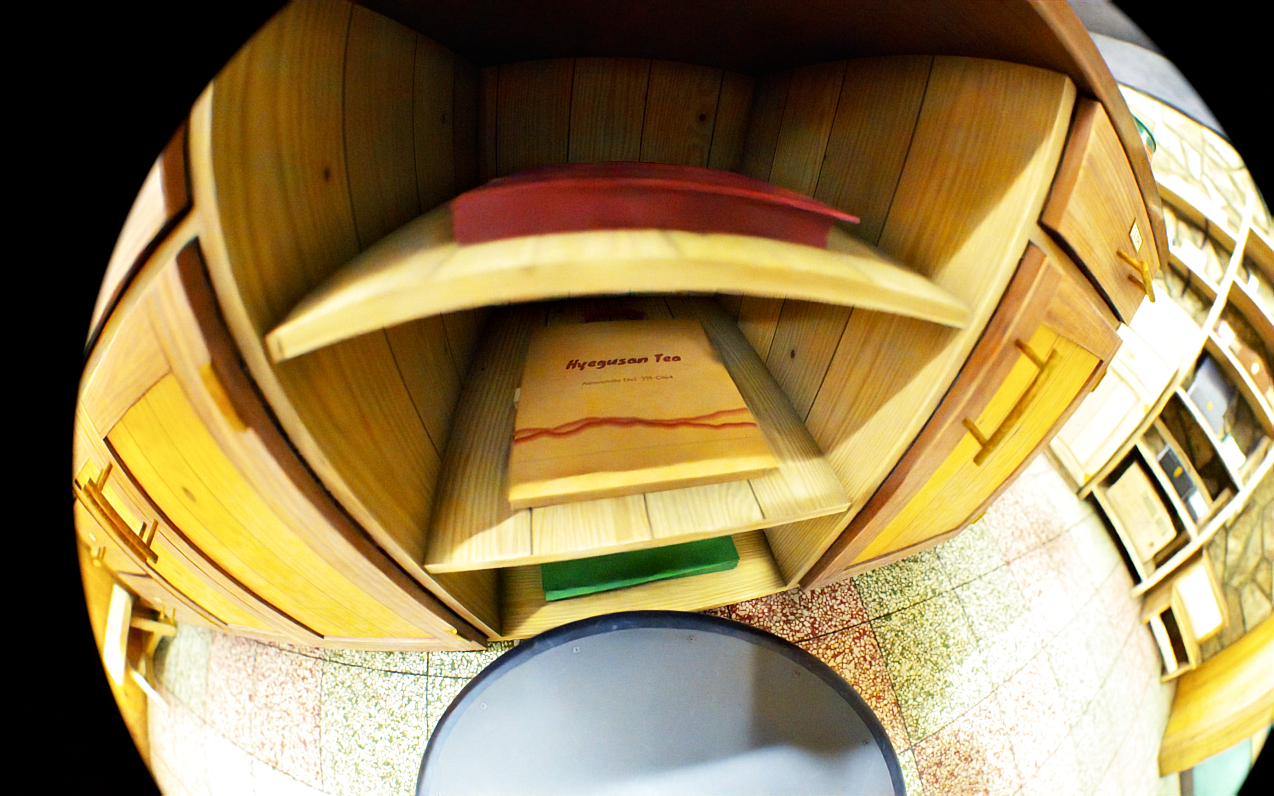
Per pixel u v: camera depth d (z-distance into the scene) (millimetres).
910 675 600
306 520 156
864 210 294
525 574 541
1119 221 110
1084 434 1014
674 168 274
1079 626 675
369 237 171
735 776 286
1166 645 482
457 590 351
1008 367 241
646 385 447
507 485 358
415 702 431
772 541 634
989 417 318
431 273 121
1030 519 959
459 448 379
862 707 345
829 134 294
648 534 348
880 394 342
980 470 438
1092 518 1045
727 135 469
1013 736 480
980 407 280
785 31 173
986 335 226
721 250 164
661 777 278
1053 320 204
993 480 506
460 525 317
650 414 413
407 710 415
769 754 304
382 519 221
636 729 309
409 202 219
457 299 129
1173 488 596
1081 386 348
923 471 347
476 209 134
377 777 304
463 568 301
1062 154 96
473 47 161
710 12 152
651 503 372
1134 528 808
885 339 319
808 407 477
